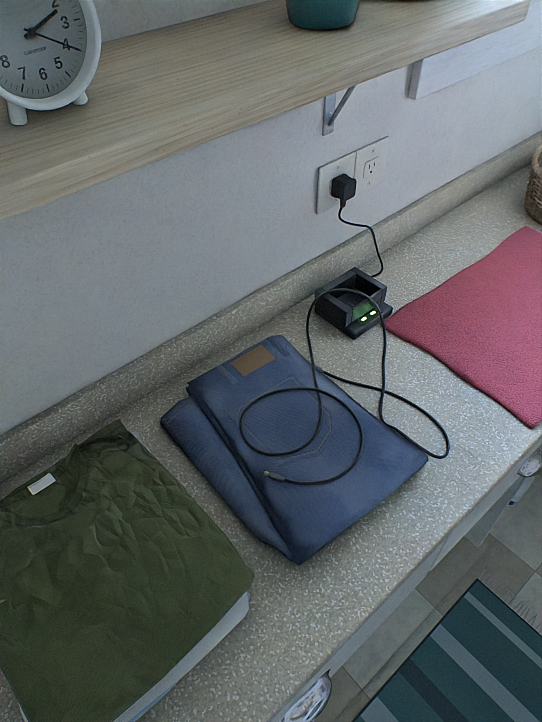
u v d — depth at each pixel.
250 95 0.413
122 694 0.488
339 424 0.739
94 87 0.431
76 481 0.651
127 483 0.638
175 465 0.740
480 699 1.300
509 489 1.325
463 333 0.901
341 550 0.652
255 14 0.564
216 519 0.683
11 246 0.566
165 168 0.640
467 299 0.961
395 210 1.048
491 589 1.483
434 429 0.773
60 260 0.615
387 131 0.888
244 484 0.687
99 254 0.646
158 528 0.599
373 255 1.052
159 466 0.652
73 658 0.510
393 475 0.682
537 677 1.329
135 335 0.764
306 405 0.759
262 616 0.602
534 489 1.691
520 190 1.224
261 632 0.590
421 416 0.789
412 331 0.905
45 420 0.714
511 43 0.956
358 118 0.822
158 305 0.761
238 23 0.543
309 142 0.779
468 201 1.196
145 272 0.710
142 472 0.646
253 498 0.675
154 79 0.441
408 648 1.385
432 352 0.870
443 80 0.883
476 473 0.722
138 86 0.431
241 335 0.906
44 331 0.655
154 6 0.526
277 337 0.863
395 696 1.307
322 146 0.803
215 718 0.536
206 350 0.864
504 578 1.503
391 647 1.388
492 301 0.956
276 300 0.916
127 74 0.450
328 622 0.596
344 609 0.605
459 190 1.141
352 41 0.498
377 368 0.856
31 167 0.339
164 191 0.657
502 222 1.136
